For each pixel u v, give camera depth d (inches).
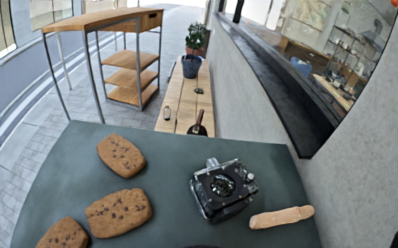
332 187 6.61
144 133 9.79
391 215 2.83
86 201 5.91
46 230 4.12
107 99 65.22
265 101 16.09
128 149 8.07
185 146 9.64
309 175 8.63
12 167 30.47
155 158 8.62
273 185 8.50
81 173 6.85
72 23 24.53
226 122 30.81
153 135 9.81
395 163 3.34
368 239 3.44
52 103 57.63
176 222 6.31
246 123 20.74
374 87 4.67
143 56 62.39
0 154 30.61
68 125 8.86
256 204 7.51
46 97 59.65
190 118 36.84
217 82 45.19
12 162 31.59
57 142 7.69
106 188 6.70
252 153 10.10
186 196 7.34
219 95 40.37
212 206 5.52
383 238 2.73
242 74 24.24
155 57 63.04
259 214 6.51
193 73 49.33
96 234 4.66
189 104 40.72
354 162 5.55
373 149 4.59
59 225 4.29
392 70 3.59
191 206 7.00
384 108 4.15
